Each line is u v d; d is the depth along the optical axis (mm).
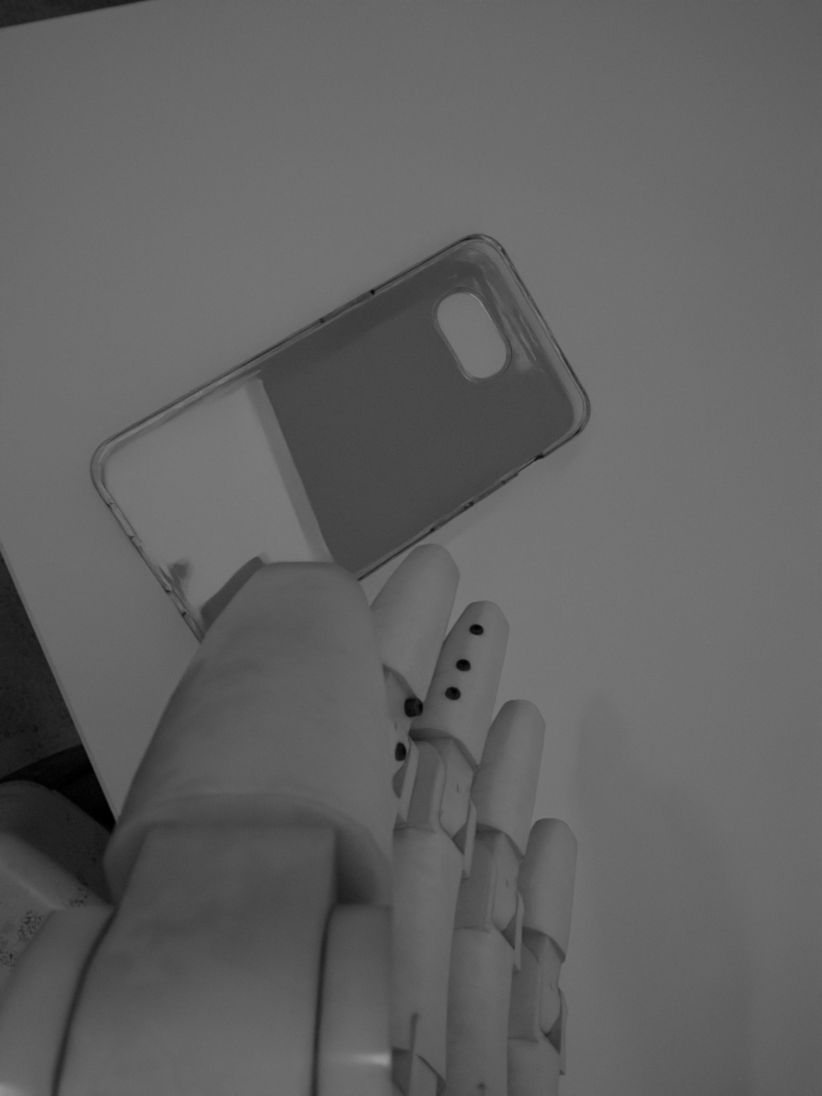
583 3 303
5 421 245
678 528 310
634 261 307
